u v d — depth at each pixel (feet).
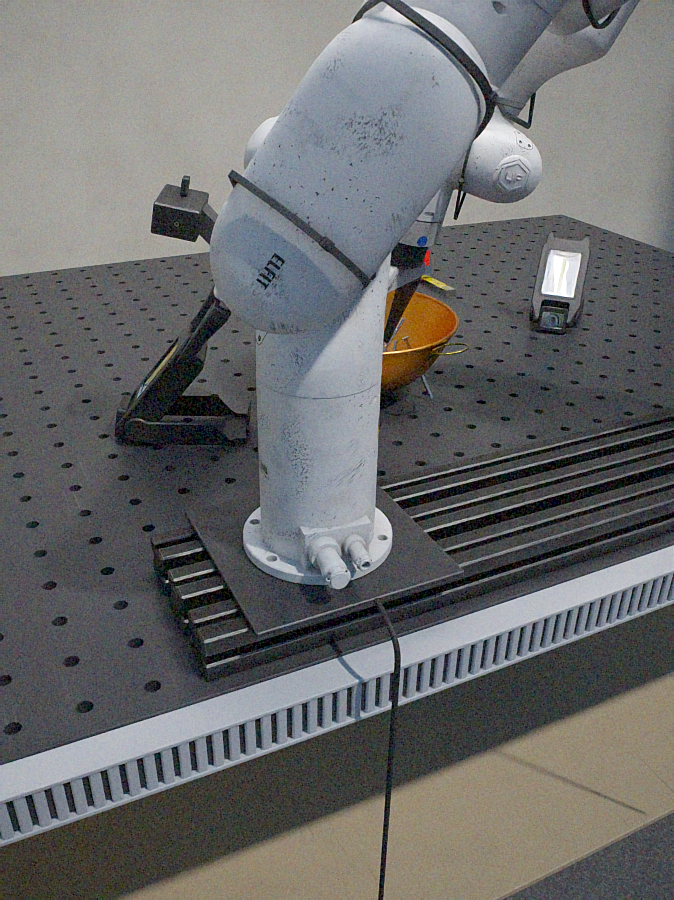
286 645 2.091
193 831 3.787
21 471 2.902
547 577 2.422
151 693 1.994
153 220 2.649
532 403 3.457
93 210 5.348
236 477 2.892
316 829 3.811
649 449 2.844
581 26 1.947
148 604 2.285
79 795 1.821
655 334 4.203
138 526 2.618
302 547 2.112
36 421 3.240
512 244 5.682
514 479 2.730
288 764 4.138
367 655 2.138
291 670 2.077
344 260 1.508
